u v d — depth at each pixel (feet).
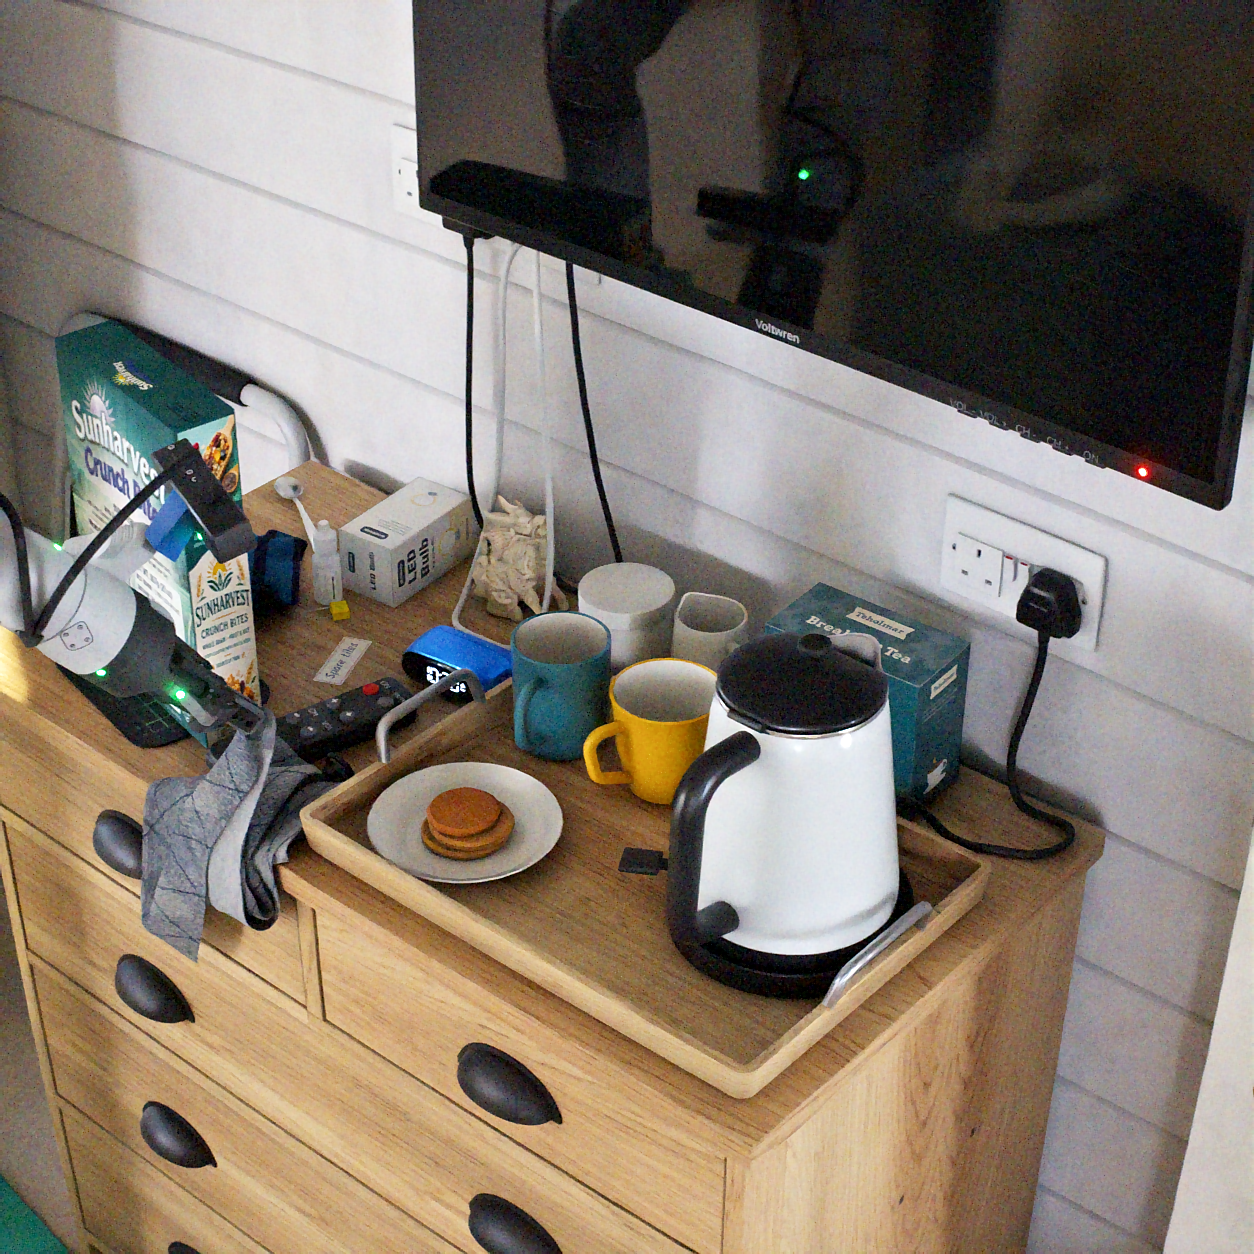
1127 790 6.329
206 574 6.320
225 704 5.974
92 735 6.656
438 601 7.216
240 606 6.440
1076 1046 6.853
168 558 5.784
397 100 7.092
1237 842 6.148
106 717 6.724
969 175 5.262
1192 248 4.957
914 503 6.411
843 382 6.397
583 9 5.801
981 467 6.223
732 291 5.877
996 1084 6.478
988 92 5.131
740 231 5.777
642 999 5.755
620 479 7.128
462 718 6.553
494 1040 5.958
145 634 5.790
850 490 6.543
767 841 5.596
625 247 6.052
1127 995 6.635
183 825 6.363
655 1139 5.683
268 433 8.188
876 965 5.710
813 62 5.411
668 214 5.908
